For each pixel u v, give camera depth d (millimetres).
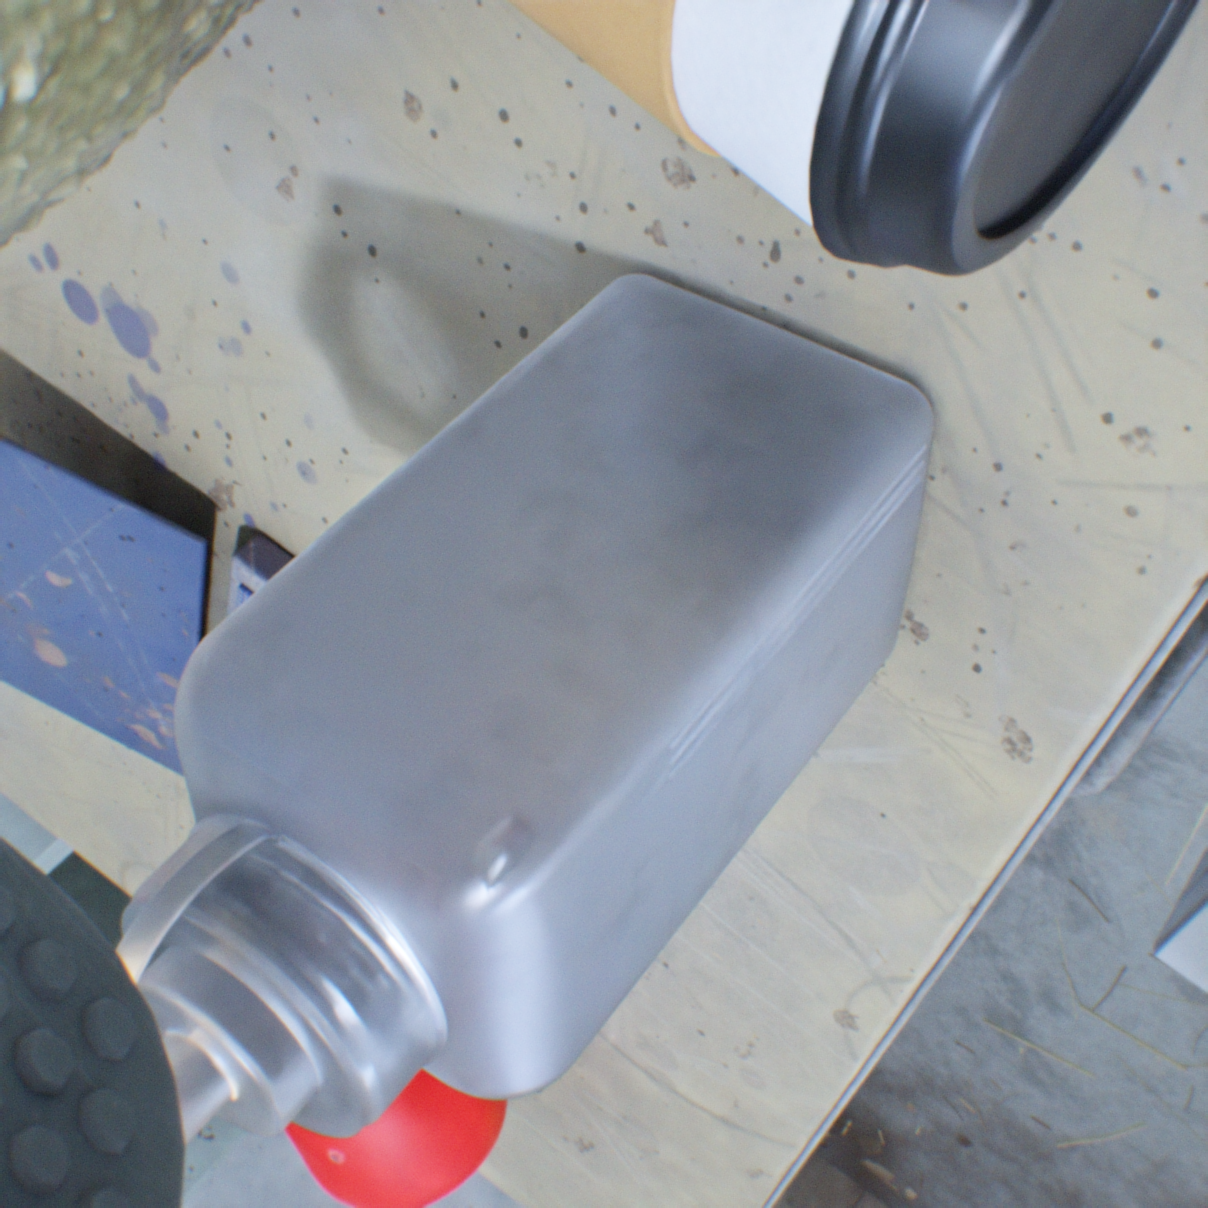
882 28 161
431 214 313
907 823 337
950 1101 1835
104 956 87
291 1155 1337
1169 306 236
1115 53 192
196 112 335
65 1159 77
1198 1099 1587
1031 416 261
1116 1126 1687
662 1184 505
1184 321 236
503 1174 575
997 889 338
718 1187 484
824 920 374
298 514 401
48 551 437
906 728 320
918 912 352
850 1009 389
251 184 338
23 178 233
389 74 297
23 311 420
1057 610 281
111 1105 81
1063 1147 1762
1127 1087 1639
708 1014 428
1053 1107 1730
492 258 310
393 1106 452
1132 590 269
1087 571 272
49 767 596
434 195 309
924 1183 1970
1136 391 247
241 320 367
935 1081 1828
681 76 184
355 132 311
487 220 305
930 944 356
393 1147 453
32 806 631
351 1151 454
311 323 353
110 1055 83
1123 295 239
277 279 351
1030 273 246
